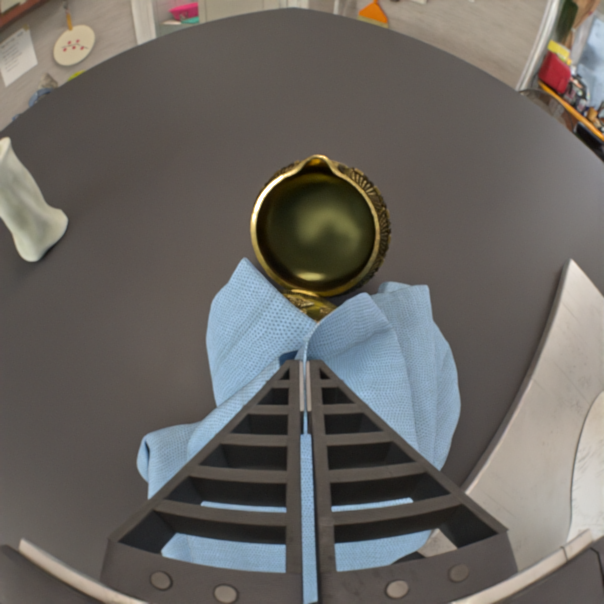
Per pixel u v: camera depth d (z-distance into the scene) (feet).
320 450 0.222
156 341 0.605
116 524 0.410
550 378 0.562
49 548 0.322
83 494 0.426
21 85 1.666
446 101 1.228
